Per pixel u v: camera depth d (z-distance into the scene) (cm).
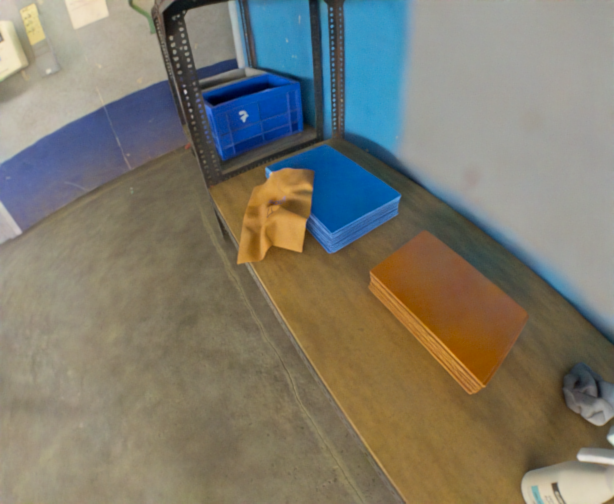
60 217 137.4
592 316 42.8
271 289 60.7
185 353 74.8
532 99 5.1
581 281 5.4
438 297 49.3
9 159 109.9
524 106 5.4
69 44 101.5
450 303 48.1
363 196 69.6
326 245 67.4
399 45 65.3
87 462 52.1
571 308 46.4
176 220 118.5
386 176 86.7
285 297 59.0
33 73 97.2
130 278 97.0
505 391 39.0
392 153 88.3
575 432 30.3
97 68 117.9
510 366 41.8
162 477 51.5
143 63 131.5
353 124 99.9
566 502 19.1
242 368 70.9
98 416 61.2
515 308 44.7
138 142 156.3
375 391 43.6
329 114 110.6
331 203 68.7
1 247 126.6
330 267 63.4
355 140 103.2
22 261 113.0
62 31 95.5
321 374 46.8
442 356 44.3
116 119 140.3
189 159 159.7
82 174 144.3
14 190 119.8
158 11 51.2
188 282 93.2
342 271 62.2
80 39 103.7
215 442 57.8
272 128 112.1
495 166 7.0
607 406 28.2
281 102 107.2
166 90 148.4
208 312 84.1
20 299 93.8
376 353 48.3
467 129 7.3
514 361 42.2
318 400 63.5
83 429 58.2
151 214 124.4
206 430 59.8
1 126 98.6
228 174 105.0
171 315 84.2
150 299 89.3
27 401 62.1
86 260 107.0
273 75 118.0
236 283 91.1
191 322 82.0
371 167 91.0
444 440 36.1
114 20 108.6
